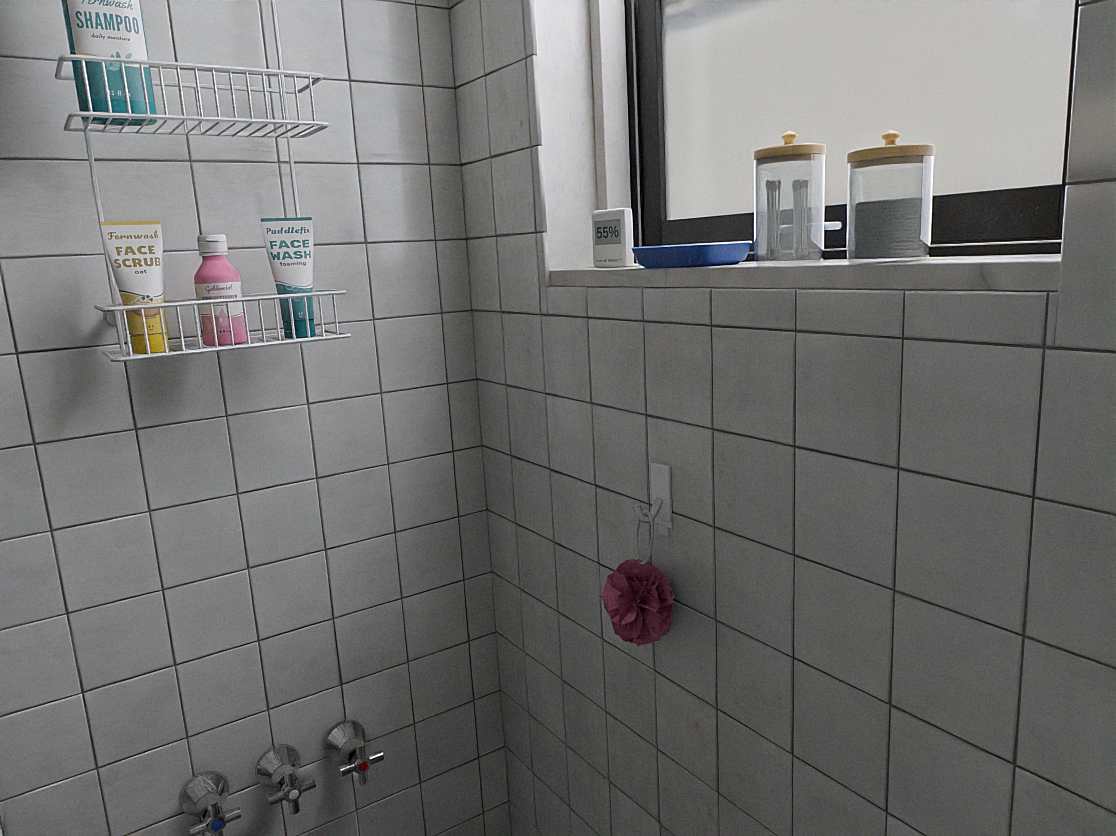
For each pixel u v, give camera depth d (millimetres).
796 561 789
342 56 1107
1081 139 526
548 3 1026
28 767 1017
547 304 1088
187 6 995
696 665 945
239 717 1158
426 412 1254
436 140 1200
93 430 1004
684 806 1010
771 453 794
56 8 923
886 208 675
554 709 1255
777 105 911
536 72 1031
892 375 669
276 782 1153
